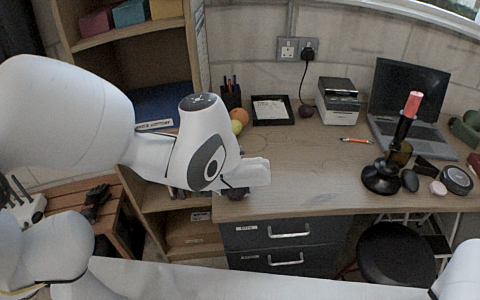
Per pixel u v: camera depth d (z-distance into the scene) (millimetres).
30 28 387
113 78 709
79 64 494
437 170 853
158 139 429
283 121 928
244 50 822
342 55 888
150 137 429
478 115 996
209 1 630
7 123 125
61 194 1069
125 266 753
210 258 1481
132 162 420
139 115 729
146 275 748
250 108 965
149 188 1105
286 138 887
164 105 759
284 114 955
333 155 866
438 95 934
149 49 713
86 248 407
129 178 927
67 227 371
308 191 777
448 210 832
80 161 219
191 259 1465
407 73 864
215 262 1472
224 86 861
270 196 755
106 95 206
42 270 360
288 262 934
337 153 874
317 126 940
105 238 1336
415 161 898
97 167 248
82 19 406
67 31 392
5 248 248
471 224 1359
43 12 426
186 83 838
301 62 901
